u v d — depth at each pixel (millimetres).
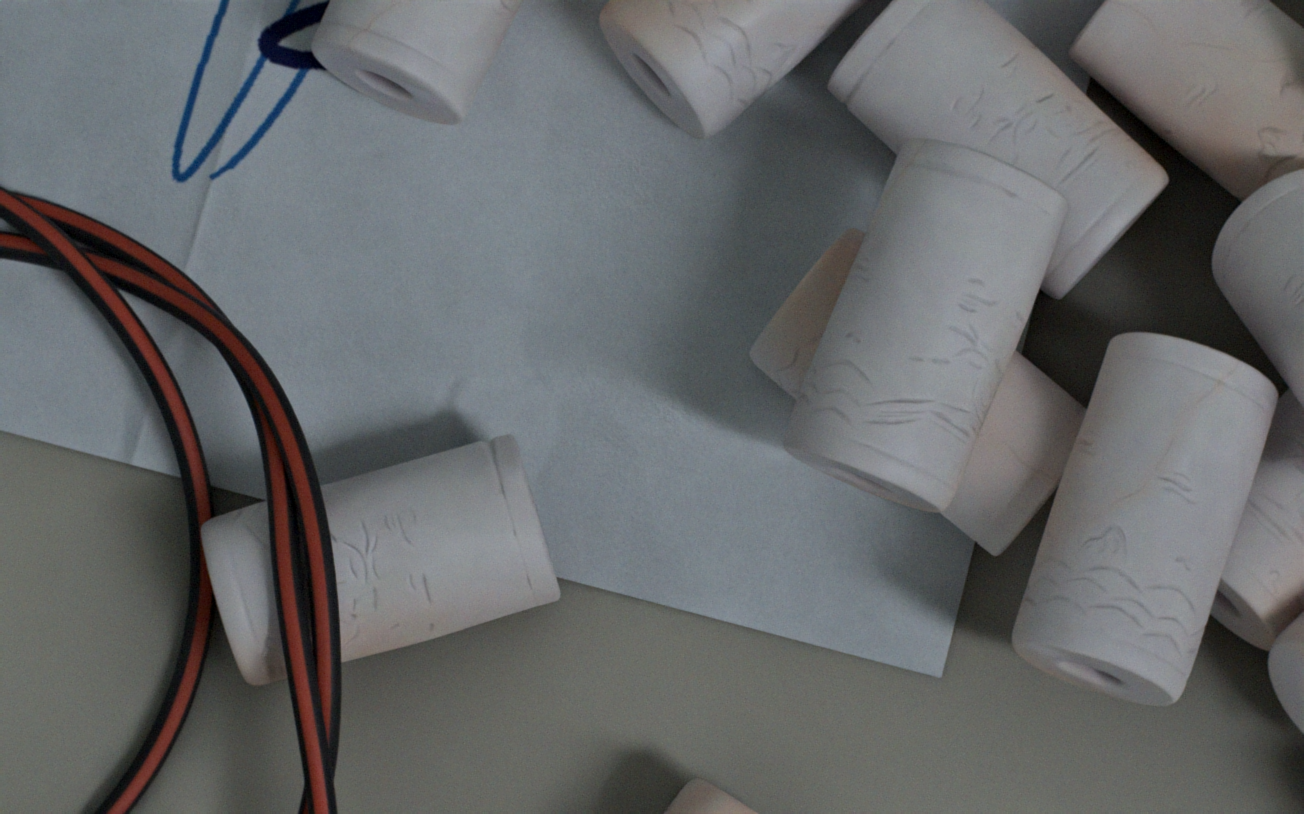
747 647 541
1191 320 550
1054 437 522
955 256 500
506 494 517
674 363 546
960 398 500
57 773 534
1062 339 549
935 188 502
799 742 539
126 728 536
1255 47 532
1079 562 503
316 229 547
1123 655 498
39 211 538
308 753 510
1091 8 556
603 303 547
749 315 547
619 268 548
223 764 535
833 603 541
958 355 499
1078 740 540
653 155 551
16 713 536
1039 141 528
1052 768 539
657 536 542
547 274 547
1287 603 522
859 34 554
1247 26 533
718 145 551
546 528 542
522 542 517
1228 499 507
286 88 550
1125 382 510
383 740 537
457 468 521
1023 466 521
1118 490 504
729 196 550
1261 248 516
